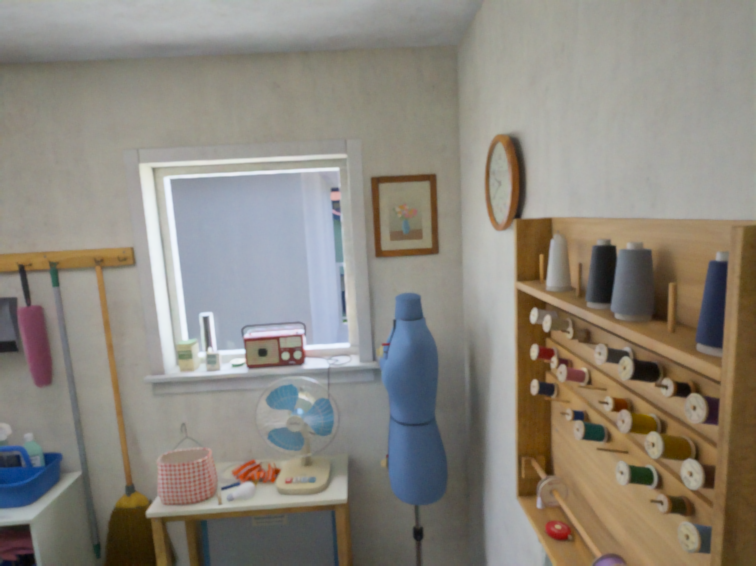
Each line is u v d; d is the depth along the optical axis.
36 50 1.653
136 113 1.811
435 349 1.634
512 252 1.309
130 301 1.917
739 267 0.423
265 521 2.055
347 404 2.021
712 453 0.562
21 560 1.872
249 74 1.806
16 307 1.863
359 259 1.915
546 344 1.054
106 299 1.912
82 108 1.800
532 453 1.096
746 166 0.512
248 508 1.708
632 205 0.728
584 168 0.872
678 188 0.622
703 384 0.570
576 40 0.875
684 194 0.611
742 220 0.513
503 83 1.303
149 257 1.879
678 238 0.617
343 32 1.636
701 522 0.587
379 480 2.080
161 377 1.932
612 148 0.774
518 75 1.184
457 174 1.895
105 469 2.020
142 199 1.845
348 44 1.754
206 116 1.823
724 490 0.457
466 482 2.099
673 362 0.628
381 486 2.085
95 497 2.037
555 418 1.057
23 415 1.970
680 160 0.615
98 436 1.997
